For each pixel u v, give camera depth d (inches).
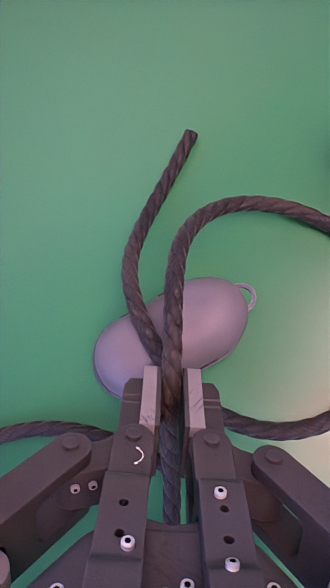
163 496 8.27
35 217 11.06
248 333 9.51
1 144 11.76
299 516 5.41
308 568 5.43
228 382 9.34
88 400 9.73
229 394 9.28
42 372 10.06
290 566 5.68
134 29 11.95
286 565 5.74
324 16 11.09
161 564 4.67
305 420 8.47
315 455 8.73
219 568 4.33
